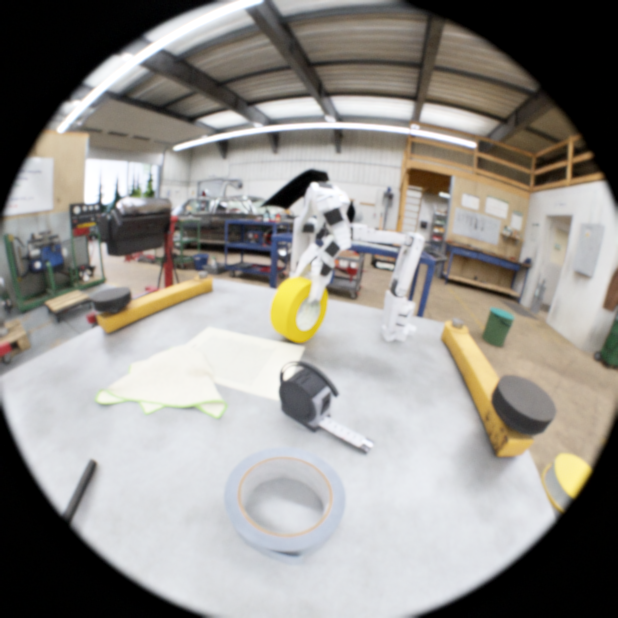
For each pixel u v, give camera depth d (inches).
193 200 198.82
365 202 323.48
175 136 262.76
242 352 17.91
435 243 311.74
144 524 5.18
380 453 10.28
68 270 98.97
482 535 5.28
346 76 156.48
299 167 333.03
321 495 7.72
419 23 69.90
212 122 279.42
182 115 232.64
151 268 144.67
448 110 176.11
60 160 70.58
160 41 67.44
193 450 9.26
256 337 20.33
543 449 30.69
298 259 23.71
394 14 68.11
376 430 11.77
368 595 3.97
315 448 10.50
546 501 5.59
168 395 12.19
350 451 10.41
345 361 18.12
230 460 9.21
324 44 110.83
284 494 7.97
